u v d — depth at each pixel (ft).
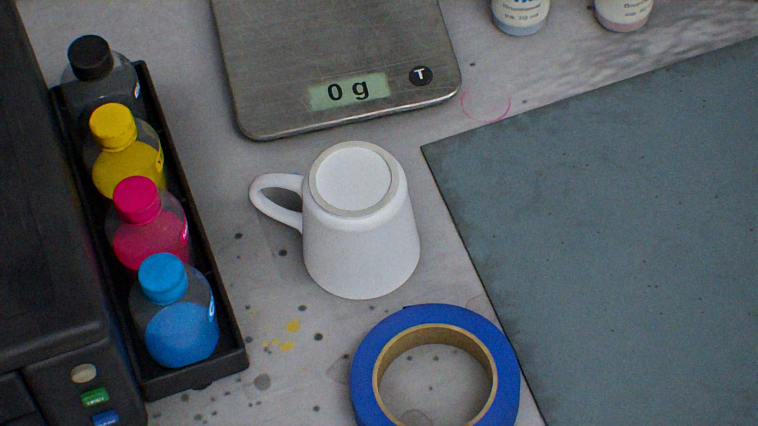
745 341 3.483
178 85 3.954
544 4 3.898
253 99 3.845
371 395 3.385
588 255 3.620
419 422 3.435
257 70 3.891
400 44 3.909
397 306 3.589
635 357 3.478
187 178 3.805
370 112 3.806
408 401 3.463
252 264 3.668
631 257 3.611
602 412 3.413
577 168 3.747
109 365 3.144
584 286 3.578
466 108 3.868
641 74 3.881
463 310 3.481
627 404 3.420
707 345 3.483
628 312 3.537
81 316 3.028
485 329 3.454
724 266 3.586
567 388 3.447
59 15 4.095
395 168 3.424
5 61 3.366
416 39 3.915
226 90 3.937
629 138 3.784
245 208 3.750
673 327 3.511
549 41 3.963
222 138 3.861
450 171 3.762
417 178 3.768
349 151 3.462
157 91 3.947
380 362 3.430
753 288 3.552
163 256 3.297
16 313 3.035
